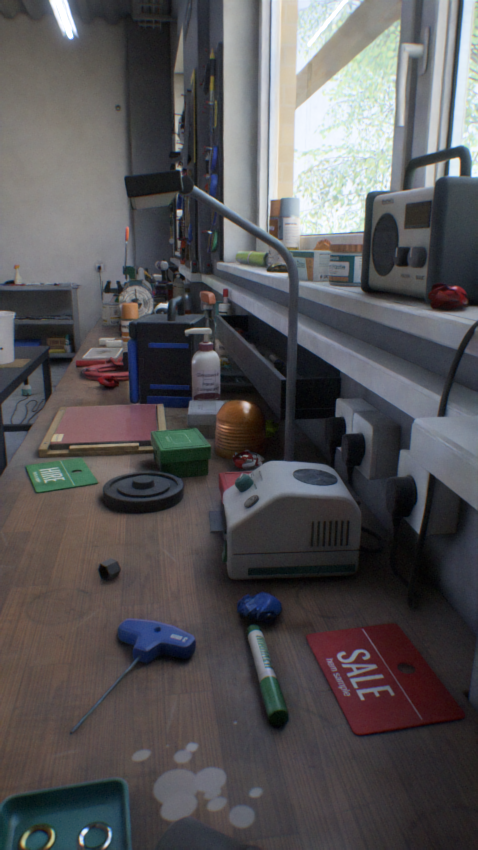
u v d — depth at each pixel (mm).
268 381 1246
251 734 542
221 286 2451
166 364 1602
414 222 848
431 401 656
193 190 931
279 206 1901
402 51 1038
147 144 7010
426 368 791
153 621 676
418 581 793
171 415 1557
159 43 6747
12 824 450
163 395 1626
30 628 690
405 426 863
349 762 513
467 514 700
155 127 6974
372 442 872
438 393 657
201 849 372
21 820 454
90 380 1951
